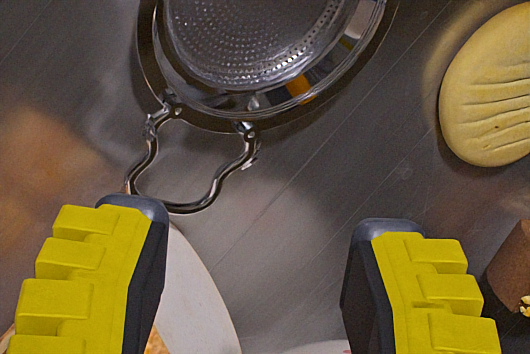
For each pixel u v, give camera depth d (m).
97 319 0.172
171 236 0.353
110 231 0.191
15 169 0.322
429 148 0.405
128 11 0.308
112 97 0.323
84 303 0.174
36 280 0.177
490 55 0.374
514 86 0.385
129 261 0.186
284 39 0.340
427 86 0.384
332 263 0.418
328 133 0.375
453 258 0.195
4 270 0.343
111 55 0.314
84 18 0.302
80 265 0.182
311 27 0.342
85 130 0.325
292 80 0.345
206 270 0.369
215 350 0.339
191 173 0.356
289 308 0.422
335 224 0.405
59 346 0.164
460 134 0.392
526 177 0.444
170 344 0.307
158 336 0.302
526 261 0.438
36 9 0.294
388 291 0.188
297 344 0.438
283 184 0.379
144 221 0.197
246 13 0.327
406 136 0.395
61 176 0.331
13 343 0.164
